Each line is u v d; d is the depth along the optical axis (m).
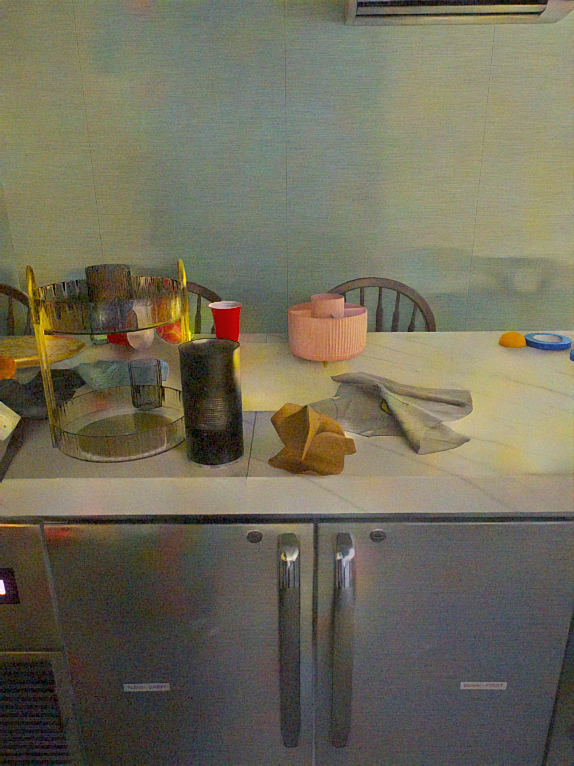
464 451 1.005
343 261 2.845
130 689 1.120
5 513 0.949
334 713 1.063
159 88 2.583
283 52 2.533
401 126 2.634
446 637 1.074
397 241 2.811
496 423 1.118
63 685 1.118
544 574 1.024
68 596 1.044
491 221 2.777
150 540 1.002
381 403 1.216
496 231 2.793
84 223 2.787
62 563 1.019
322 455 0.927
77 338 1.752
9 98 2.599
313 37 2.512
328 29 2.502
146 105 2.607
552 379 1.356
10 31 2.508
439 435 1.058
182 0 2.466
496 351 1.577
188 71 2.559
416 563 1.016
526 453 0.996
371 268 2.857
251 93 2.589
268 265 2.853
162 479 0.927
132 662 1.097
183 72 2.561
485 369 1.431
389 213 2.766
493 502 0.939
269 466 0.960
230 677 1.109
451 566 1.018
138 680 1.113
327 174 2.706
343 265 2.852
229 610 1.054
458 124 2.630
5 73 2.565
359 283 2.032
